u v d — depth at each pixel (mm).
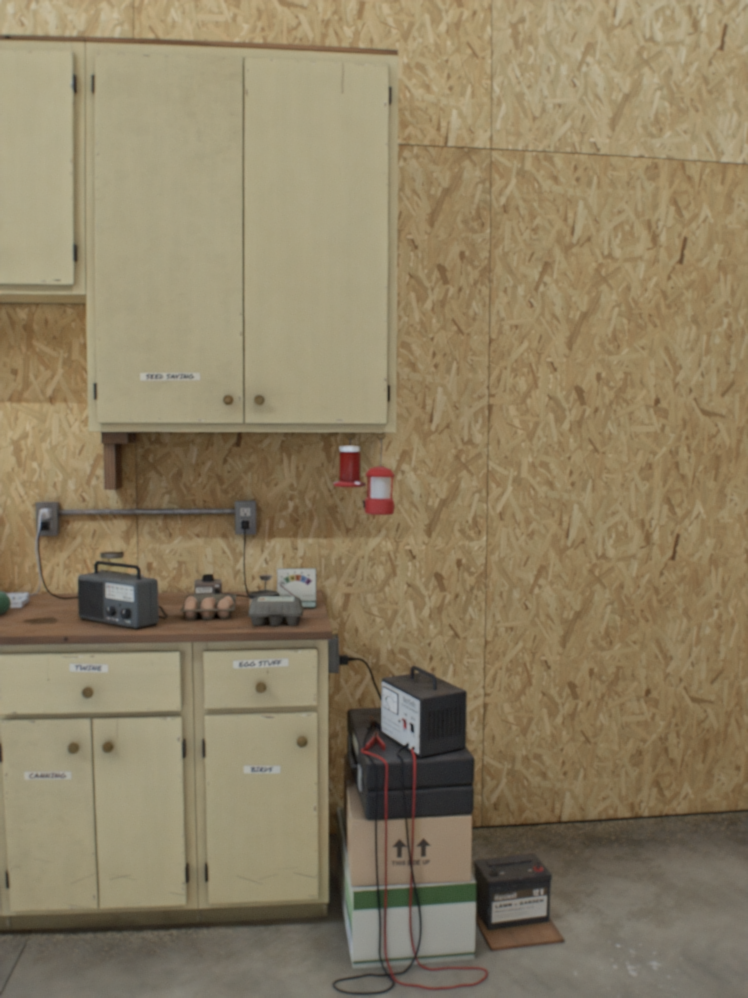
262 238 2512
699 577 3098
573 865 2807
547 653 3054
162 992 2135
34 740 2277
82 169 2457
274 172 2500
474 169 2889
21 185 2422
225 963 2264
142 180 2460
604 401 3006
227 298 2514
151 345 2500
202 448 2860
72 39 2420
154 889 2346
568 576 3041
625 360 3003
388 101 2520
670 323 3011
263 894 2383
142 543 2861
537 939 2362
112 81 2428
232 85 2467
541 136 2907
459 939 2279
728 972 2212
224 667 2320
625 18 2908
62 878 2314
